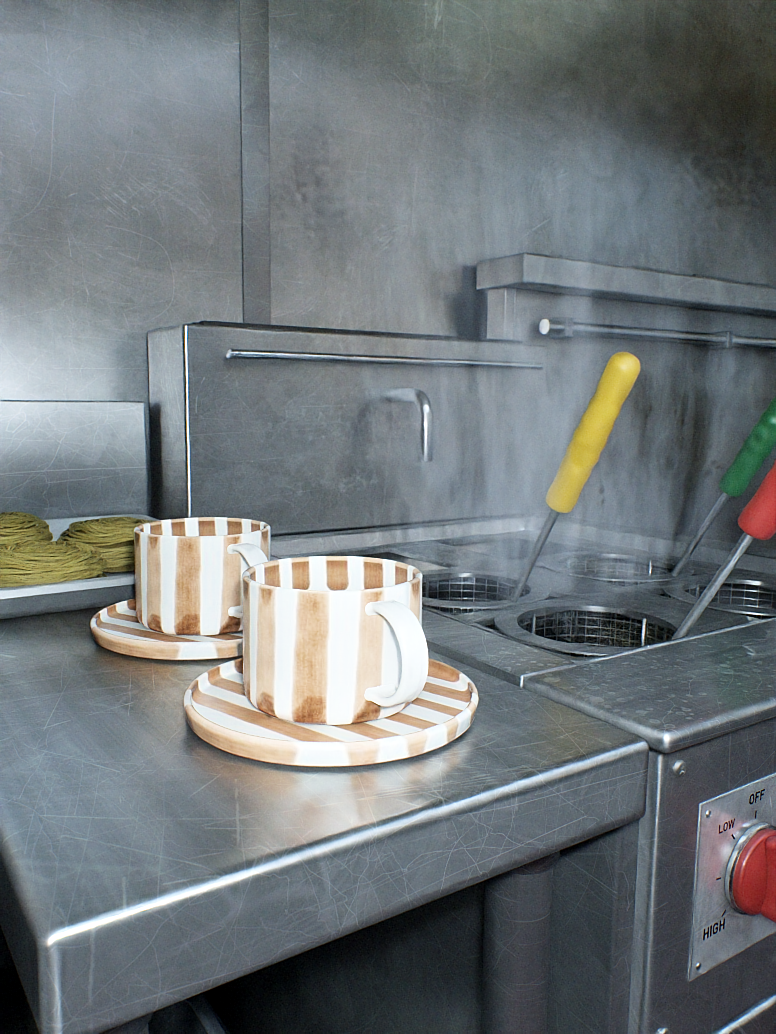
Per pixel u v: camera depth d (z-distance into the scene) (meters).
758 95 1.655
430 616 0.612
